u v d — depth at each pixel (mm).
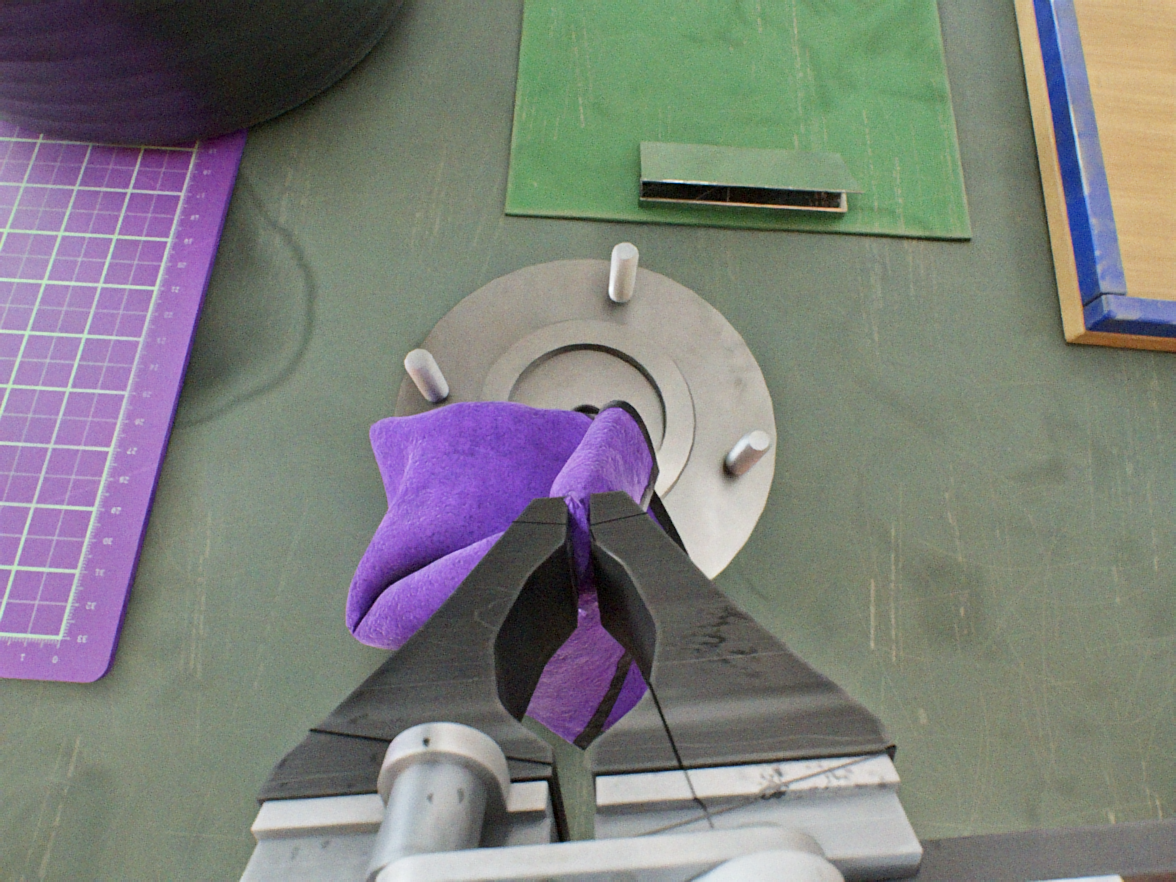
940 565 260
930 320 291
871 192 306
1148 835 79
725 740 88
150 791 228
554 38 326
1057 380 285
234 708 237
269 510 257
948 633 253
